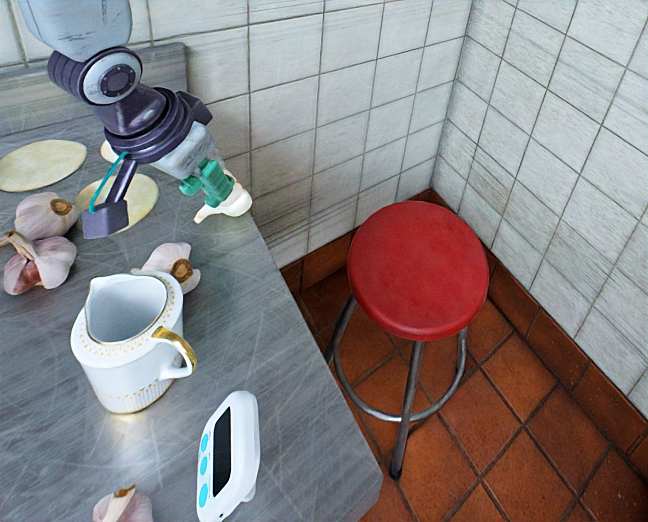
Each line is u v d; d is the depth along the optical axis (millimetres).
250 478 314
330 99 1015
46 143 597
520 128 1159
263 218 1048
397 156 1300
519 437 1064
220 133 861
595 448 1071
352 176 1201
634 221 952
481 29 1207
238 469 312
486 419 1085
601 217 1014
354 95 1062
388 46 1062
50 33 296
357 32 977
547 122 1087
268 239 1093
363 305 829
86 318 344
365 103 1101
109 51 333
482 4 1188
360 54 1013
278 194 1044
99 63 326
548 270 1168
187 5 711
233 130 878
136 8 664
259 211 1028
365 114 1120
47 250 441
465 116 1319
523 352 1238
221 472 323
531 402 1133
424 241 960
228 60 802
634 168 931
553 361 1201
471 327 1274
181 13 710
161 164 398
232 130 877
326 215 1204
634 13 875
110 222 360
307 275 1261
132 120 370
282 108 935
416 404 1087
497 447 1040
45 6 287
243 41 805
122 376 339
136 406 368
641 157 915
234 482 309
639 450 1035
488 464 1010
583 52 977
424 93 1246
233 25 778
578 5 967
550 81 1059
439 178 1475
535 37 1071
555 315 1176
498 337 1262
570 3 981
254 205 1009
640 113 900
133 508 304
